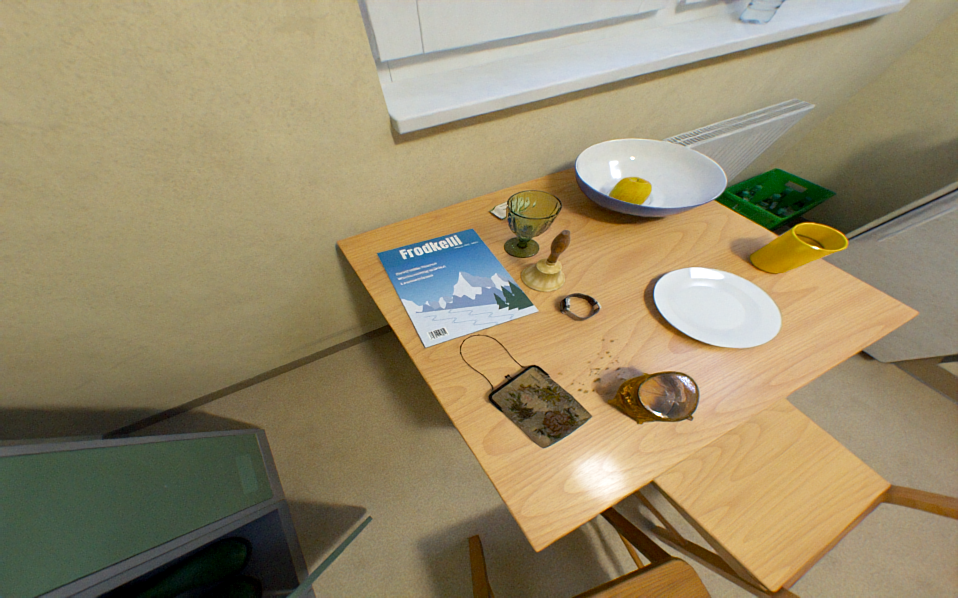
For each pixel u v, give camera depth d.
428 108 0.469
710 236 0.612
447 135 0.543
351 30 0.357
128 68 0.308
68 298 0.509
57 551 0.455
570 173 0.737
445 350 0.484
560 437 0.406
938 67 1.002
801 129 1.256
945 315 0.925
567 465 0.391
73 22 0.270
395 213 0.664
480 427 0.419
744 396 0.435
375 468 1.001
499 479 0.384
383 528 0.912
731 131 0.829
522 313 0.514
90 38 0.281
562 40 0.592
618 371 0.459
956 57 0.968
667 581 0.520
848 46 0.847
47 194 0.371
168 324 0.669
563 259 0.585
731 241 0.603
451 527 0.911
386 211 0.647
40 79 0.290
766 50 0.711
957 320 0.911
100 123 0.335
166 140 0.374
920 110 1.075
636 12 0.588
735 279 0.531
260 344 0.921
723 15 0.691
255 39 0.329
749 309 0.506
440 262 0.580
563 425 0.411
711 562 0.654
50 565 0.440
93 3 0.266
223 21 0.307
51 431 0.853
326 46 0.360
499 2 0.476
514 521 0.916
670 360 0.467
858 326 0.494
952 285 0.880
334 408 1.112
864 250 0.992
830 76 0.957
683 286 0.536
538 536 0.351
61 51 0.281
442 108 0.469
